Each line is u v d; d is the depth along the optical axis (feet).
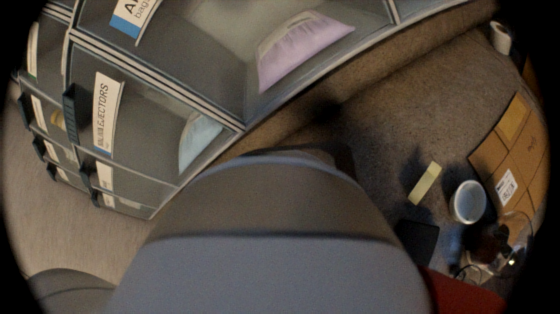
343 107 1.204
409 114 0.812
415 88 0.807
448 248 0.424
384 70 0.952
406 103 0.842
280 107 1.259
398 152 0.812
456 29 0.448
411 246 0.507
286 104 1.222
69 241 0.612
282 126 1.387
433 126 0.676
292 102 1.186
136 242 1.329
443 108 0.636
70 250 0.576
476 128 0.441
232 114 0.534
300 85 0.471
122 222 1.295
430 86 0.721
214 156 0.712
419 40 0.678
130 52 0.268
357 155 1.002
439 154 0.618
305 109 1.253
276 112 1.270
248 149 1.593
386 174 0.828
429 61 0.735
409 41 0.709
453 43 0.547
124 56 0.266
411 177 0.714
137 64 0.303
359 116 1.080
